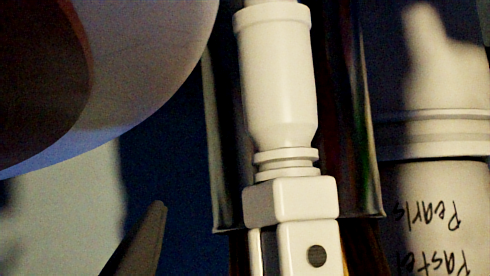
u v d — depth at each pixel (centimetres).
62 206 58.0
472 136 49.1
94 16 8.5
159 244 13.8
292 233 26.4
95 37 9.2
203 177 66.4
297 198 26.8
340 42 37.8
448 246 47.5
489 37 75.7
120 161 61.7
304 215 26.8
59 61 9.6
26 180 56.7
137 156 62.8
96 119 13.8
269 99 27.6
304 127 27.8
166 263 62.6
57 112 12.4
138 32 9.2
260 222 27.6
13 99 11.3
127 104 12.9
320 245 26.7
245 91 28.4
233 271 39.3
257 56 28.0
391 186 48.2
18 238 55.5
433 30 49.9
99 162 60.6
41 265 56.2
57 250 57.1
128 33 9.2
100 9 8.3
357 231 37.5
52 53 9.3
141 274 12.8
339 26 38.0
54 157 17.6
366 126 38.2
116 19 8.6
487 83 52.2
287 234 26.4
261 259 28.3
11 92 10.9
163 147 64.5
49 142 15.0
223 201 37.7
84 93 11.4
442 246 47.4
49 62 9.6
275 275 27.3
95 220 59.5
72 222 58.3
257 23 28.1
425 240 47.3
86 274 58.2
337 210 27.4
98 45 9.5
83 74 10.3
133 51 9.9
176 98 66.2
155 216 14.3
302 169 27.4
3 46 8.8
